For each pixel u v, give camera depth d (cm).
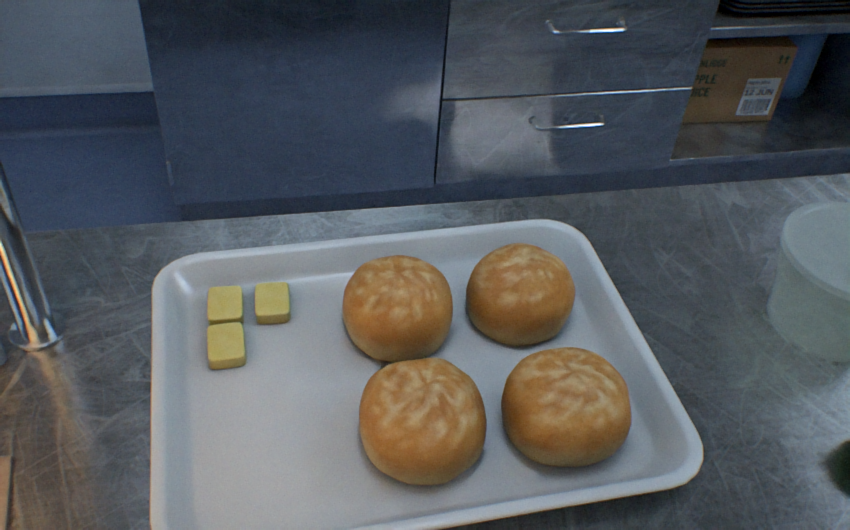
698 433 59.5
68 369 60.1
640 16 182.9
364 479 54.6
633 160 209.7
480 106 190.2
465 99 188.5
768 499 55.9
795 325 68.1
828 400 62.5
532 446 54.8
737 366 64.4
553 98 192.6
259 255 67.2
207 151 184.3
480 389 60.7
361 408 55.3
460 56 180.7
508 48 181.7
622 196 79.5
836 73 238.3
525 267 63.3
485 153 199.3
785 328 67.8
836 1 200.9
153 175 224.6
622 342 63.6
